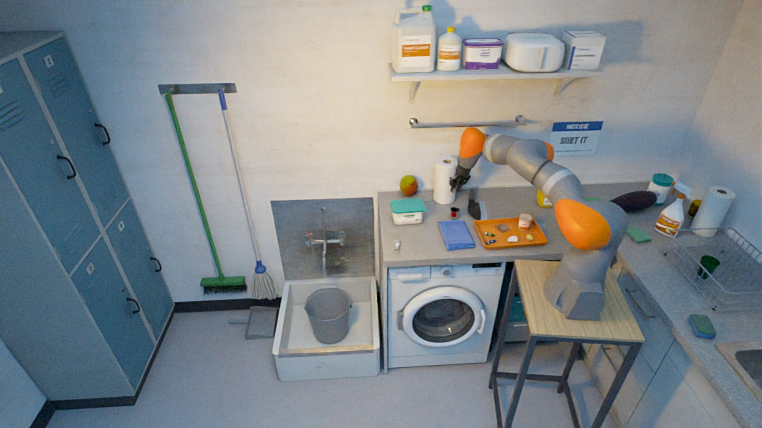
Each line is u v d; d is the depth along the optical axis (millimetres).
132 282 2456
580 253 1694
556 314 1750
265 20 2016
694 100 2377
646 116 2414
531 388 2562
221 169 2436
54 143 1881
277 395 2532
